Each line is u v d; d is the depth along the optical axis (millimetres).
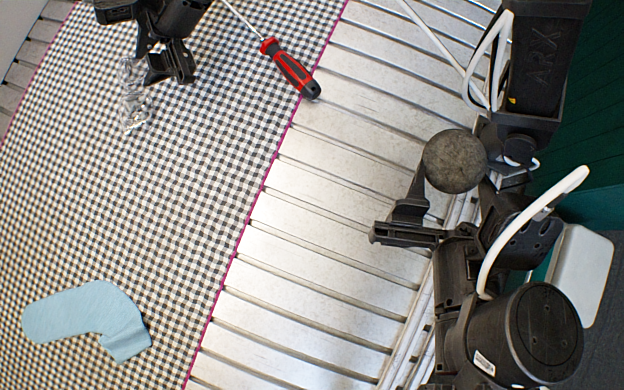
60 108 446
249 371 414
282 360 410
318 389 406
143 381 403
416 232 271
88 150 438
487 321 168
